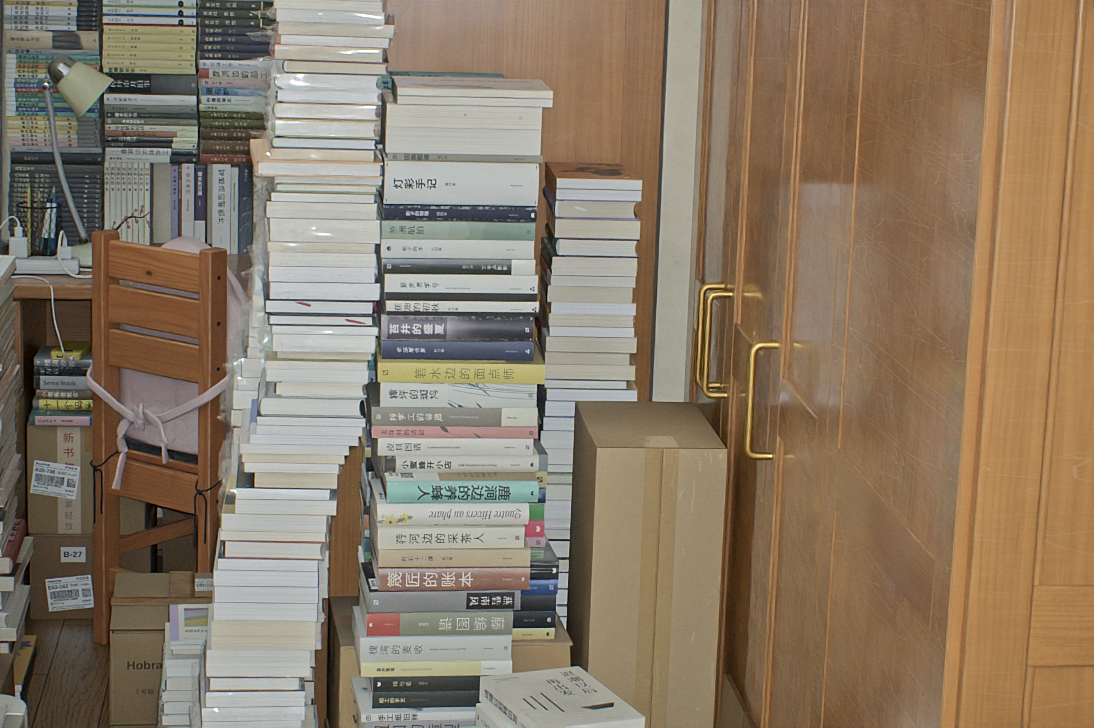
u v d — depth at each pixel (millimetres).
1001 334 2265
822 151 2999
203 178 5694
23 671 4141
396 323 3381
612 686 3537
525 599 3584
